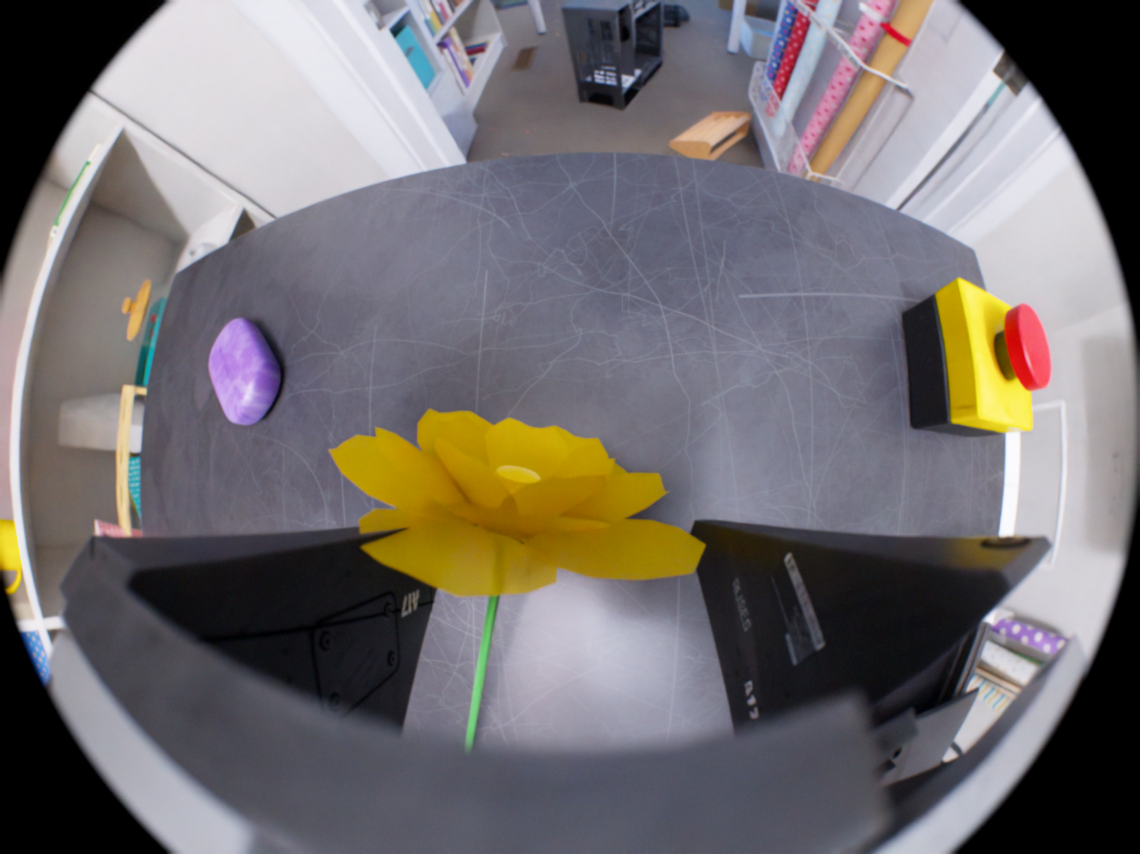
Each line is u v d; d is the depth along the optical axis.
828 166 0.572
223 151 0.300
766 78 0.630
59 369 0.197
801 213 0.156
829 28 0.261
